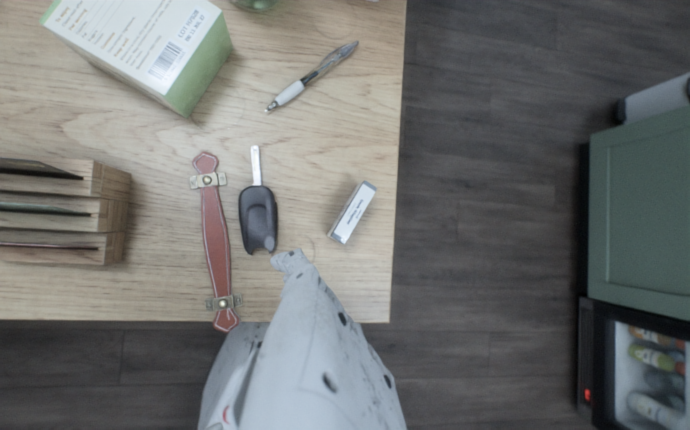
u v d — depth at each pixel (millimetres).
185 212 299
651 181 989
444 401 1137
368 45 342
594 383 1113
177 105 273
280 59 324
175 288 294
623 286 1041
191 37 254
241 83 315
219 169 307
